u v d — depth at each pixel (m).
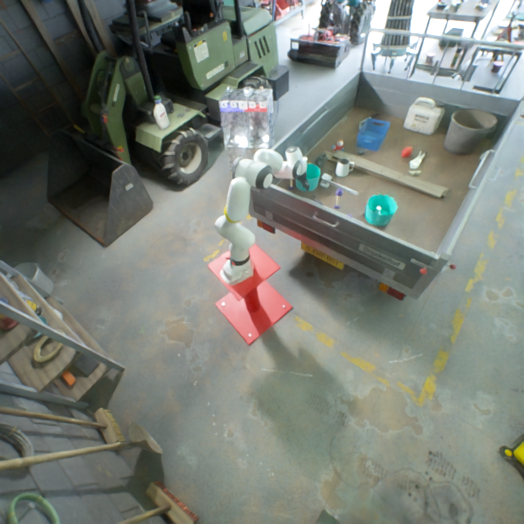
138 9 3.514
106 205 3.121
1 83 3.367
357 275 2.334
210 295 2.375
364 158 2.330
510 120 2.012
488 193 2.686
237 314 2.235
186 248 2.697
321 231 1.776
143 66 2.515
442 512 1.478
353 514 1.511
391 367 1.906
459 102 2.249
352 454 1.659
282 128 3.688
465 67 4.080
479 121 2.179
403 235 1.848
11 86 3.209
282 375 1.951
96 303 2.450
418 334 2.011
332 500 1.552
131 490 1.537
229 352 2.082
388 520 1.483
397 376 1.870
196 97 3.290
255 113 2.825
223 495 1.615
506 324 1.985
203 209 2.978
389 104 2.582
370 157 2.329
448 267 2.287
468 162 2.172
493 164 1.682
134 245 2.791
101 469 1.486
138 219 2.956
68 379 1.908
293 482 1.614
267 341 2.099
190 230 2.826
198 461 1.720
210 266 1.823
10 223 3.180
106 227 2.702
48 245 2.917
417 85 2.346
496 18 4.924
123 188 2.655
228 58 3.081
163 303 2.379
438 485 1.540
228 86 3.115
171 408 1.907
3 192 3.533
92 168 3.475
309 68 4.595
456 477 1.551
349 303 2.201
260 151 1.368
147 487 1.674
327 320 2.142
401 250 1.466
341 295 2.247
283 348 2.057
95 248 2.823
